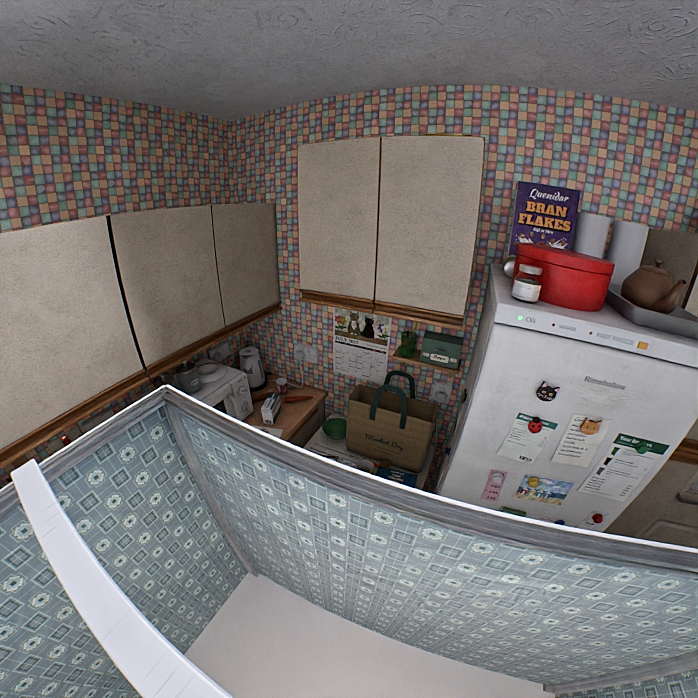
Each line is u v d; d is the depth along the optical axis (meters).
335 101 0.990
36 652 0.205
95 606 0.133
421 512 0.264
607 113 0.603
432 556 0.324
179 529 0.504
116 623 0.128
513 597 0.297
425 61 0.654
